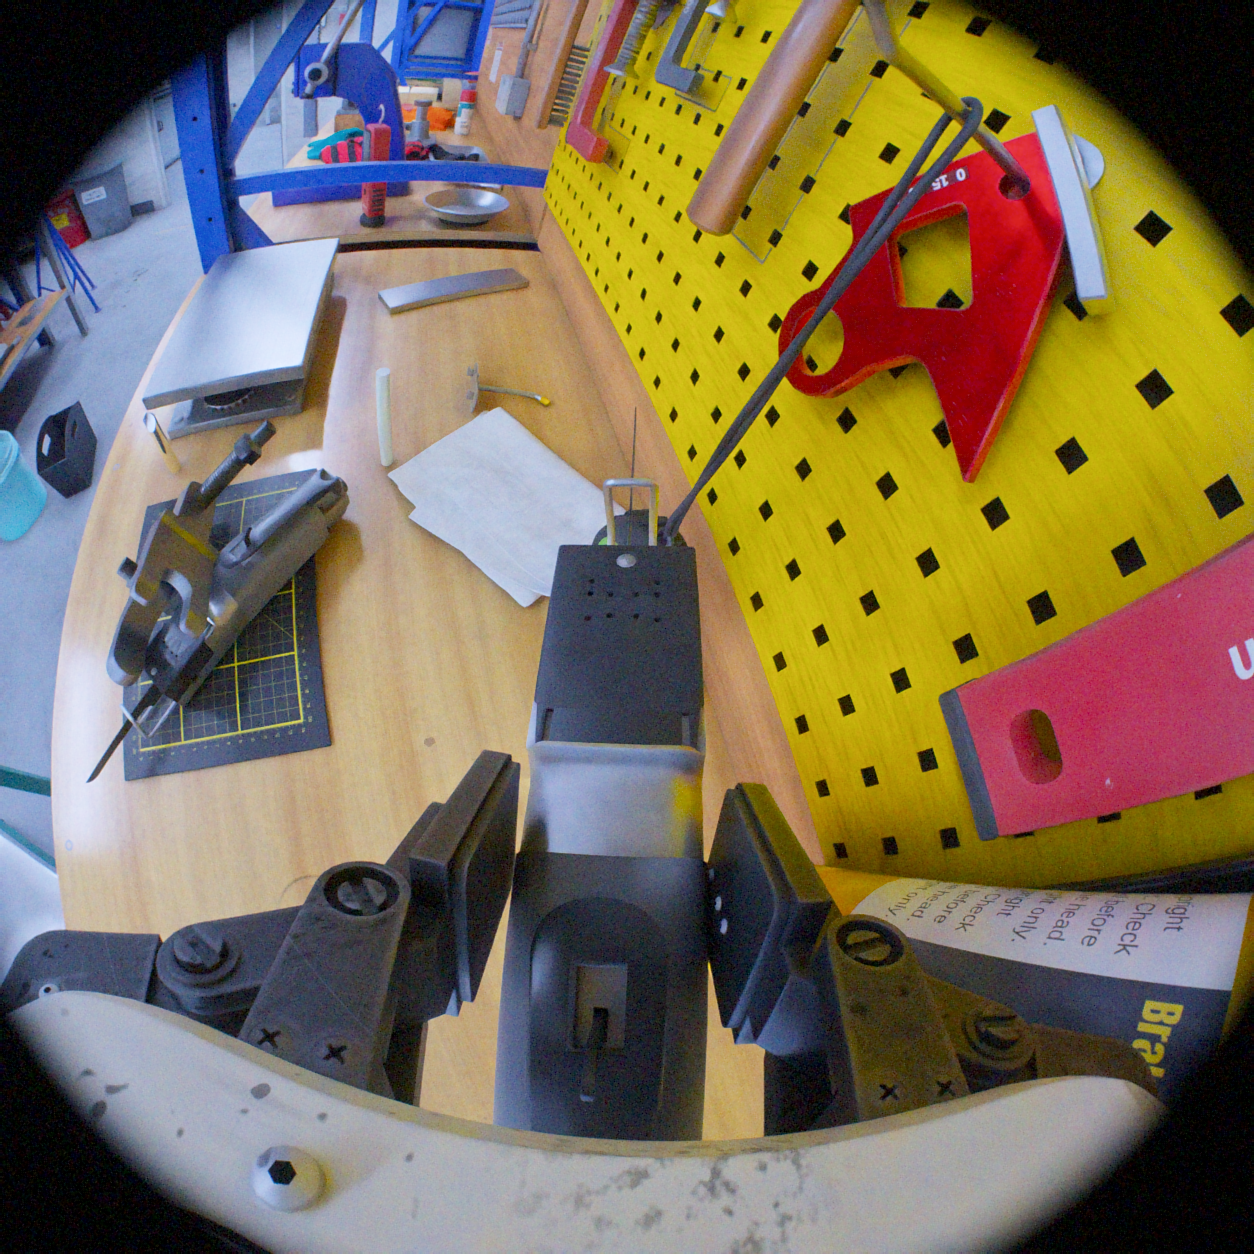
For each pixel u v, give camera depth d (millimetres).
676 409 329
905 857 197
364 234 524
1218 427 59
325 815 265
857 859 228
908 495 177
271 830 247
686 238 267
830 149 145
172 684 223
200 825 227
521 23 513
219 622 250
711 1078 262
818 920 54
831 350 194
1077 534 112
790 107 126
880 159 126
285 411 357
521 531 382
